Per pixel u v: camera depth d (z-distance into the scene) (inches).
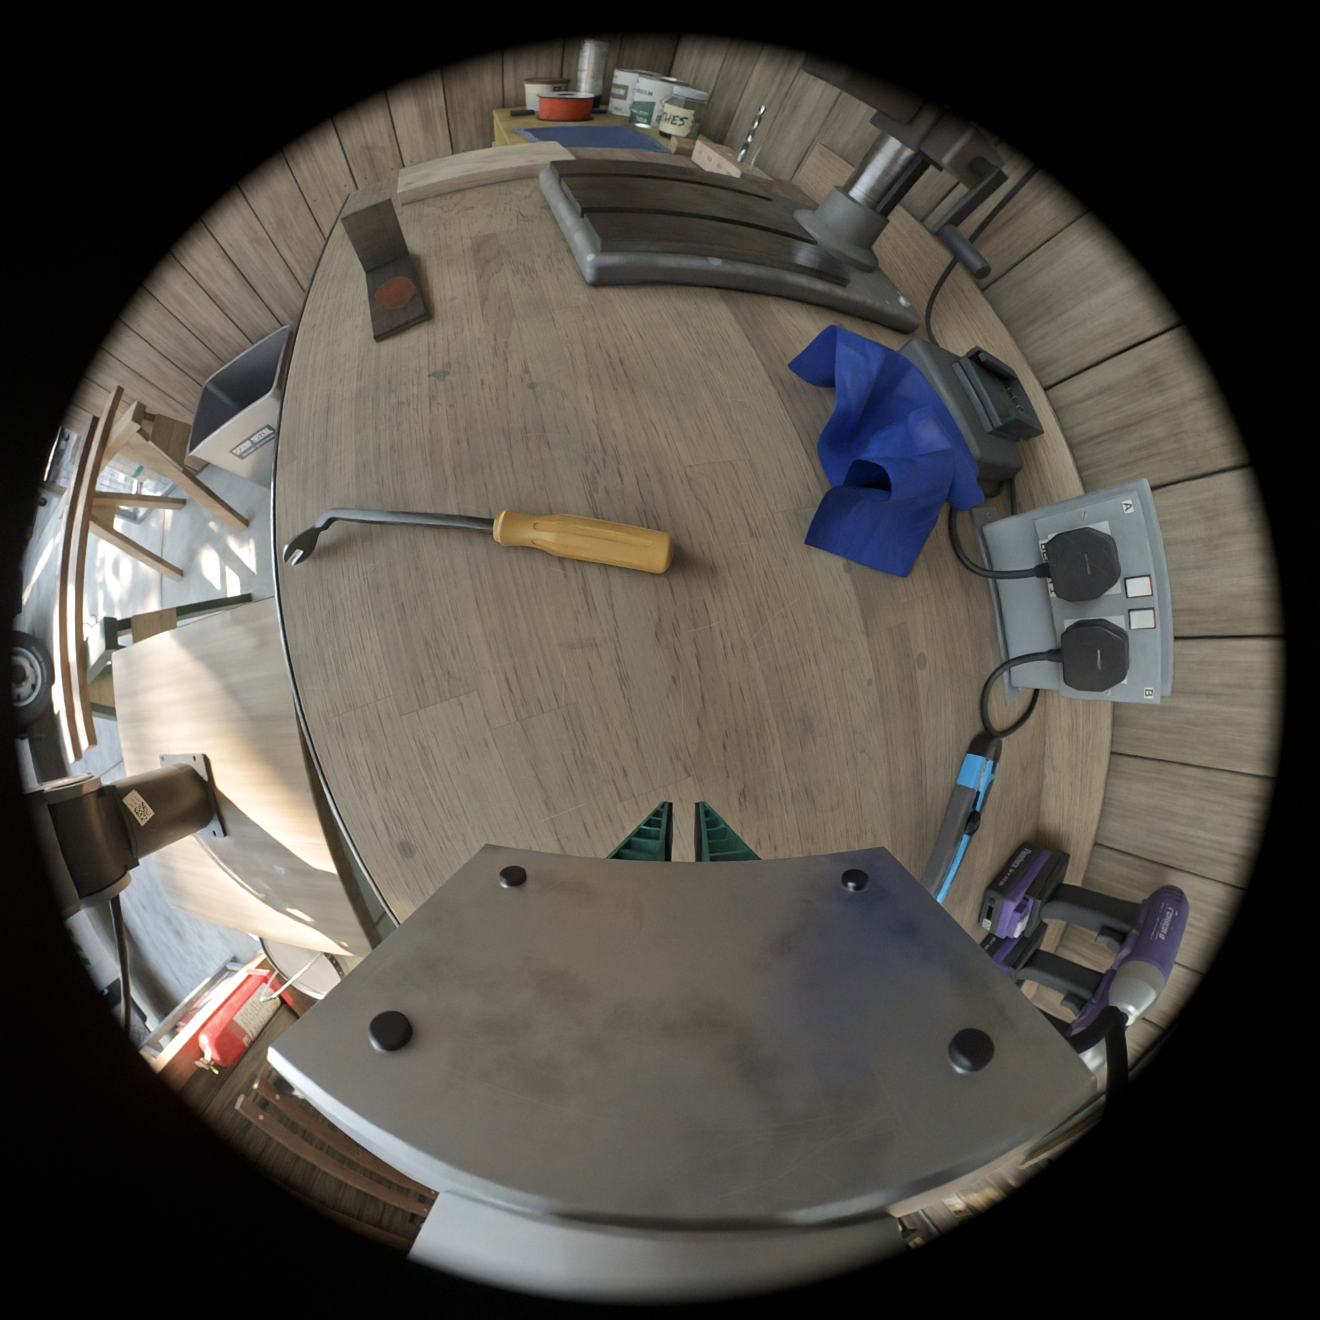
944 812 8.68
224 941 26.05
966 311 6.83
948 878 8.19
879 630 7.78
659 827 5.14
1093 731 8.05
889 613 7.86
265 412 19.40
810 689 7.35
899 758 8.05
